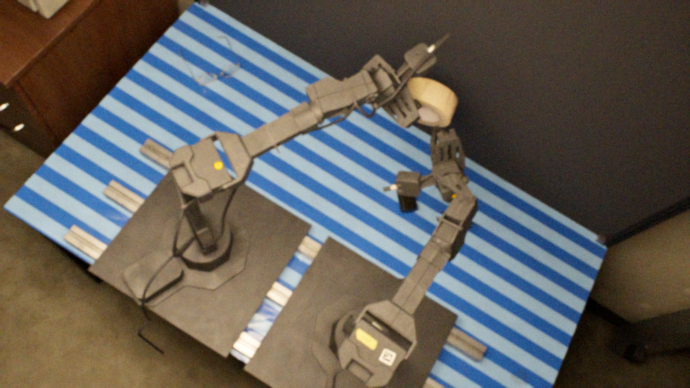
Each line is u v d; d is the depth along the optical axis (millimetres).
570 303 1516
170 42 1612
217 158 979
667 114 1138
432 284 1476
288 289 1414
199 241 1134
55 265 2102
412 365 1348
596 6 1027
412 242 1509
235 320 1323
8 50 1562
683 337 1932
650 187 1333
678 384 2308
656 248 1800
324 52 1572
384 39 1398
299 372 1303
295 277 1428
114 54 1926
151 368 2027
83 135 1475
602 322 2353
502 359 1434
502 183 1615
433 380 1350
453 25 1243
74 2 1647
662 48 1026
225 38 1645
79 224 1392
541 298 1509
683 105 1101
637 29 1021
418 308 1400
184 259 1290
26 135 2040
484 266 1516
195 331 1301
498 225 1566
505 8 1134
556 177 1485
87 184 1431
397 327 928
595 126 1266
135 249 1346
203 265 1293
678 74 1052
